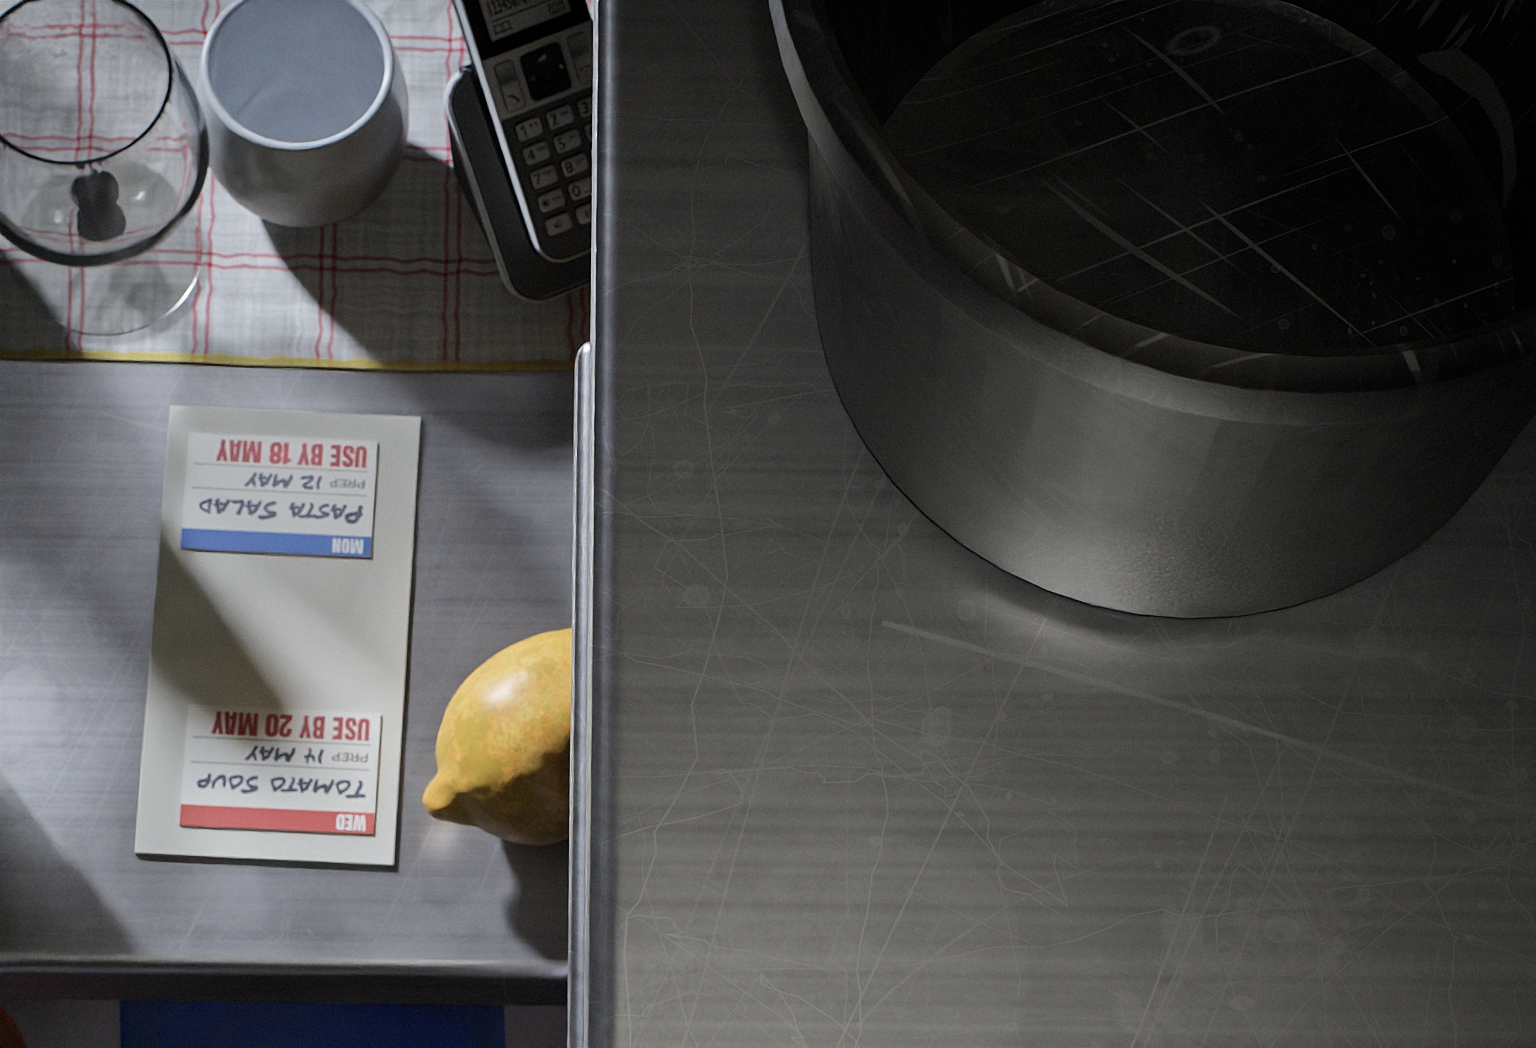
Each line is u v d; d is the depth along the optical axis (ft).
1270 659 1.997
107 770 5.431
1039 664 1.994
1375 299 2.032
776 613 1.999
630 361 2.036
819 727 1.983
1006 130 2.055
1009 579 2.007
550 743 5.212
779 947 1.950
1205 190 2.048
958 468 1.908
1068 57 2.068
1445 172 2.053
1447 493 1.908
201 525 5.523
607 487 2.019
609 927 1.953
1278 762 1.982
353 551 5.517
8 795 5.418
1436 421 1.765
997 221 2.040
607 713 1.985
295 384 5.597
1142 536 1.881
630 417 2.027
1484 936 1.959
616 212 2.061
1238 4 2.077
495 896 5.392
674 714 1.983
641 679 1.988
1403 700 1.993
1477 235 2.044
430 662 5.484
